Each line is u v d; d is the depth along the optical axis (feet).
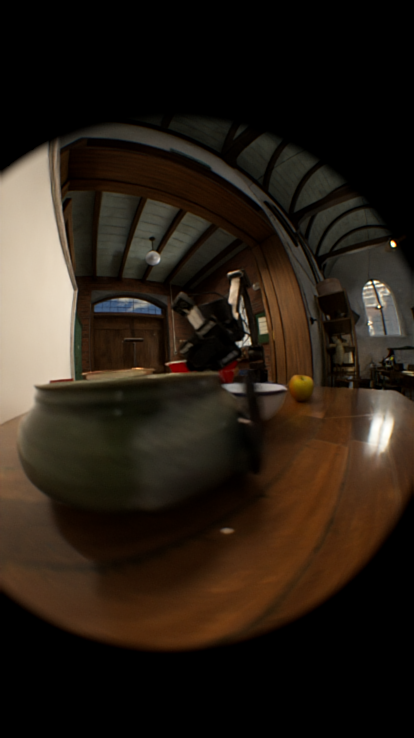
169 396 0.243
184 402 0.255
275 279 2.997
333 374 3.153
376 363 7.807
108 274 9.208
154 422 0.211
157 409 0.230
